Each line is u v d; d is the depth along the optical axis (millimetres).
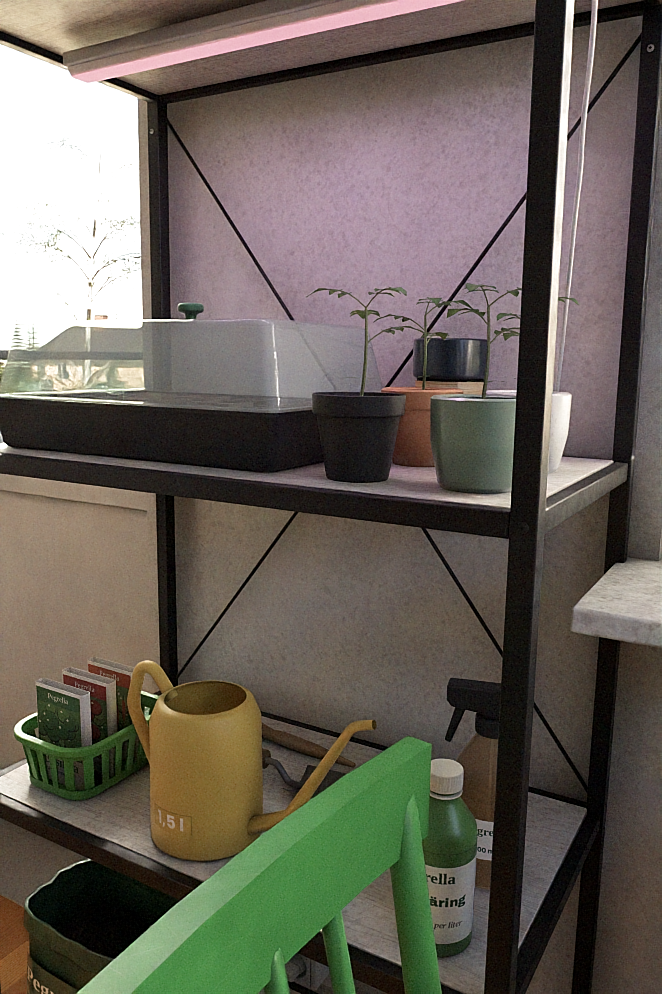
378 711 1072
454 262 933
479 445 606
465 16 812
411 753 496
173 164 1118
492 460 610
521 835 588
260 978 388
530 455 538
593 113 835
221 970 359
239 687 872
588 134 840
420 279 957
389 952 685
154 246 1110
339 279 1012
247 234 1072
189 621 1222
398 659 1046
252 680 1175
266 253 1061
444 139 919
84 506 1549
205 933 346
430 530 997
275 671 1151
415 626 1026
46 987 947
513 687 567
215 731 785
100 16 823
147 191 1148
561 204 519
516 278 899
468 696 762
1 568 1705
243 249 1078
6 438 877
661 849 906
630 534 875
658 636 662
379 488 641
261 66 962
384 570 1038
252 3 789
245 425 705
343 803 439
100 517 1531
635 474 864
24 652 1705
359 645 1073
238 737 795
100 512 1529
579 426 887
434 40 875
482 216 909
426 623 1017
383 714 1069
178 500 1199
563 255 870
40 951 956
